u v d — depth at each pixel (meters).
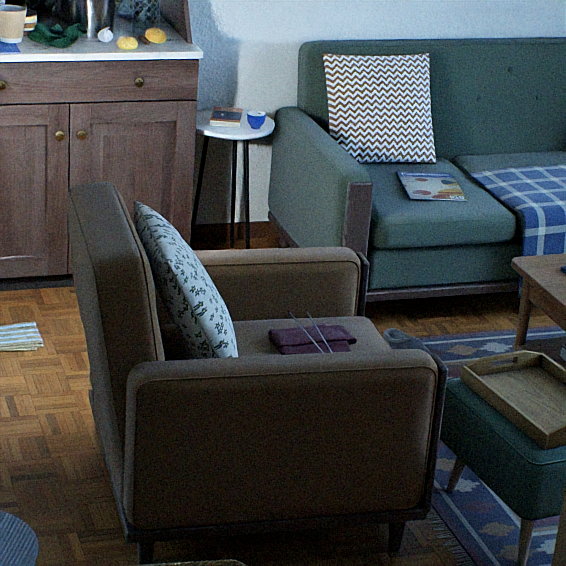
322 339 3.994
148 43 5.054
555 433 3.711
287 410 3.556
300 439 3.604
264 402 3.532
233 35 5.489
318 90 5.488
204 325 3.637
